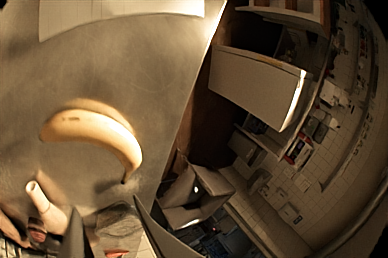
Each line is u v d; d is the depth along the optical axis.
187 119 1.510
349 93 0.905
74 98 0.127
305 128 1.345
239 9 0.932
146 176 0.274
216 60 1.150
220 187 1.410
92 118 0.131
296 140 1.338
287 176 1.832
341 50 0.841
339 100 0.936
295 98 0.691
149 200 0.335
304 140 1.194
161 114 0.211
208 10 0.146
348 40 0.632
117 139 0.155
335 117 1.174
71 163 0.165
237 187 2.226
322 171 1.331
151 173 0.277
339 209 0.918
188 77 0.199
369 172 0.550
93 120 0.131
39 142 0.117
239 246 5.066
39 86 0.090
